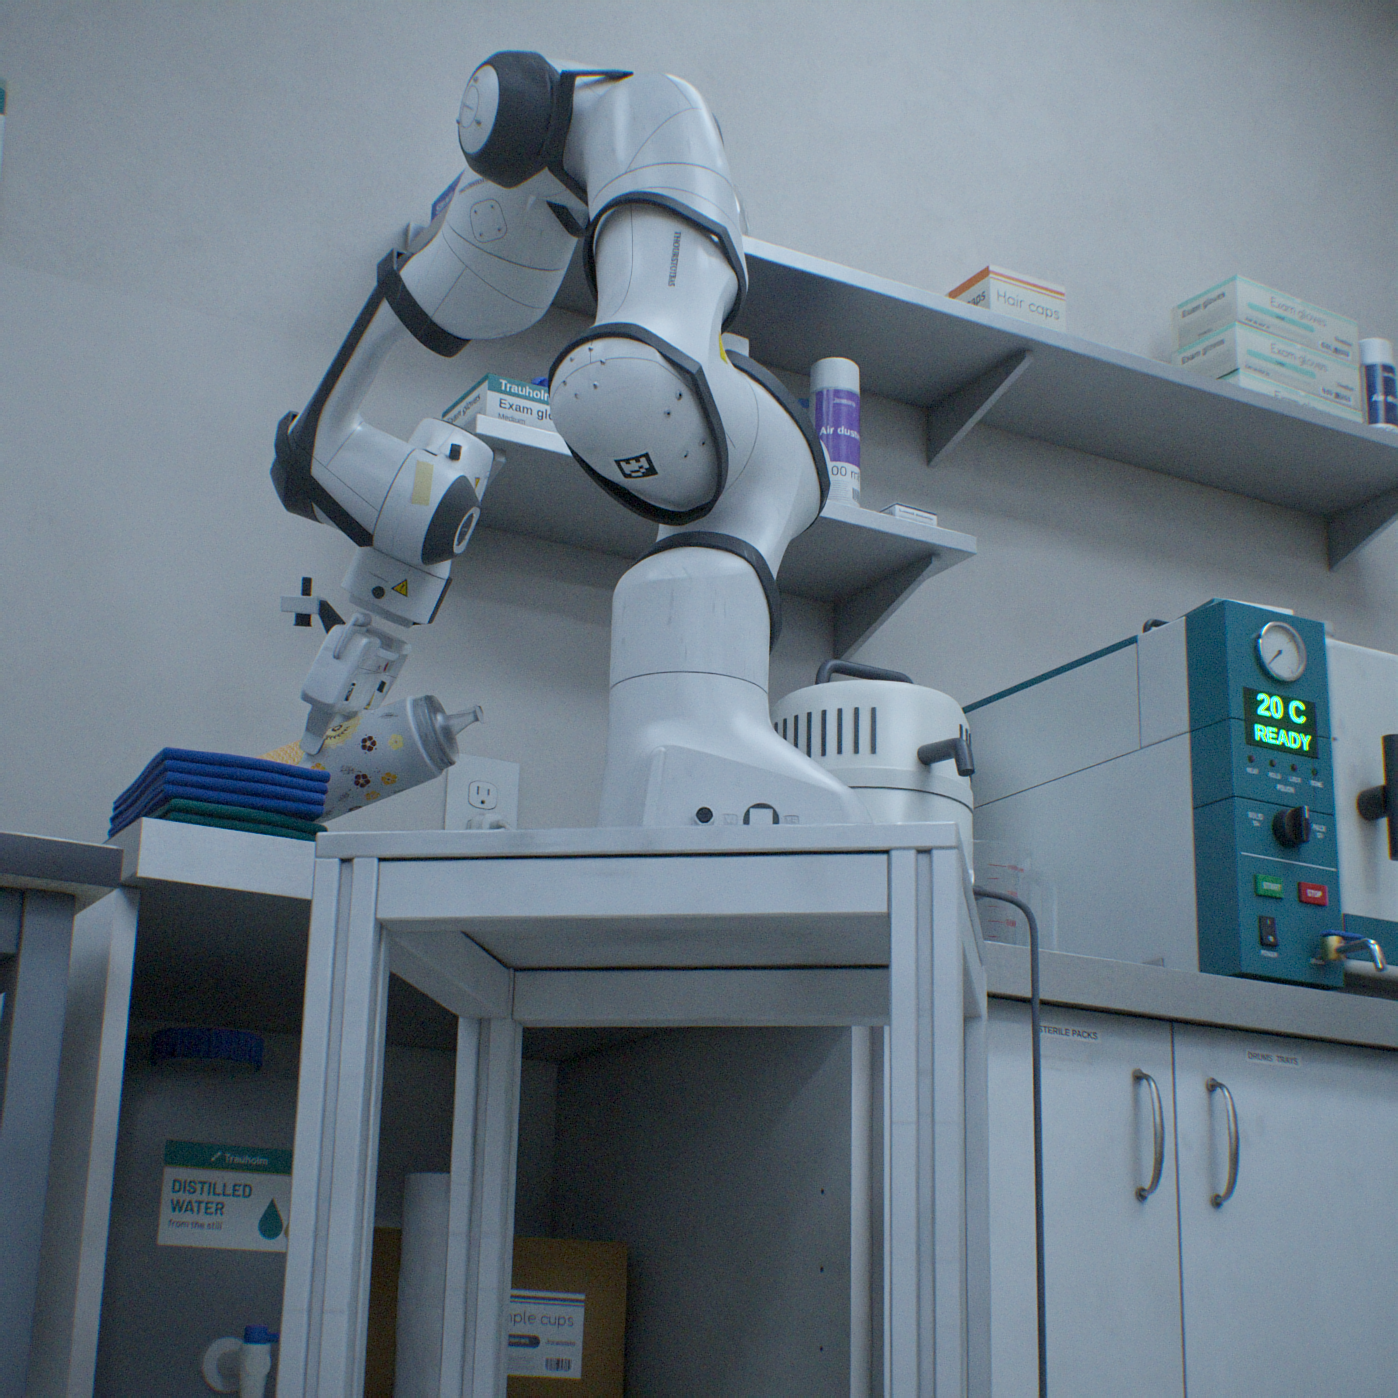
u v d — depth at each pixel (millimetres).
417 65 2735
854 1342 1917
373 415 2592
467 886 1394
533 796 2575
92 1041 1691
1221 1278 2098
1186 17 3429
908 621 2897
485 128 1783
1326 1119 2207
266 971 2021
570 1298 2168
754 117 2971
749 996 1703
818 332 2791
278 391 2541
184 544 2443
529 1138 2443
